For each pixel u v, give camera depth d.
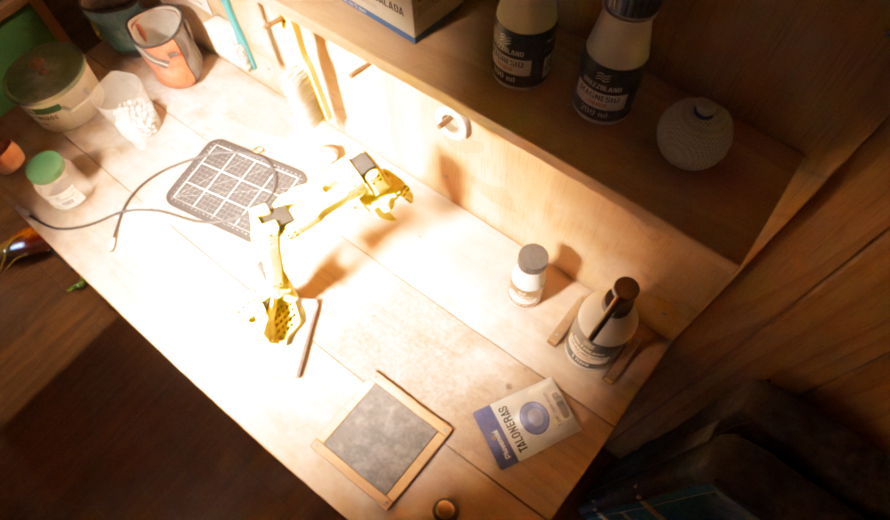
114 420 1.799
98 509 1.678
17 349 1.910
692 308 0.853
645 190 0.516
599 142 0.540
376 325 0.992
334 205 0.803
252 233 0.826
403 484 0.868
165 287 1.031
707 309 0.854
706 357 0.960
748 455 0.771
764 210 0.505
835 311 0.679
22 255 2.014
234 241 1.069
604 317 0.732
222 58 1.283
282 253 1.056
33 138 1.195
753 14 0.462
